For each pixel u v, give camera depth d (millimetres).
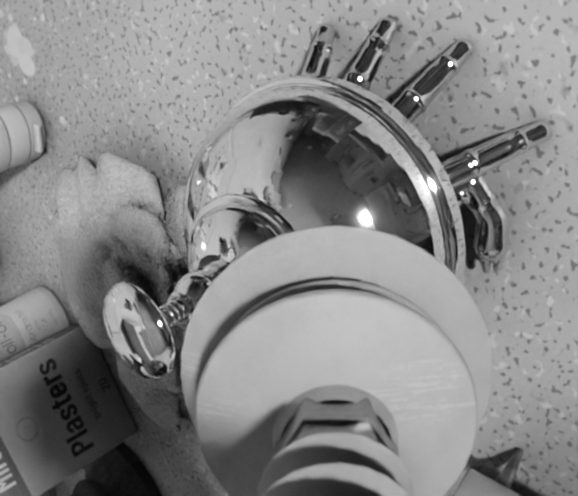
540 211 170
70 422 329
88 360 344
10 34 304
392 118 150
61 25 275
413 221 145
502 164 172
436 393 76
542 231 172
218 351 78
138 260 250
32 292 361
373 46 172
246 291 88
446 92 175
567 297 173
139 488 366
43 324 350
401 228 144
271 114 155
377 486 57
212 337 90
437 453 78
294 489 57
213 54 224
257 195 150
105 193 254
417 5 171
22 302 352
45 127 311
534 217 172
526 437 197
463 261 156
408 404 76
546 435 192
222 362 78
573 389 181
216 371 78
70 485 468
